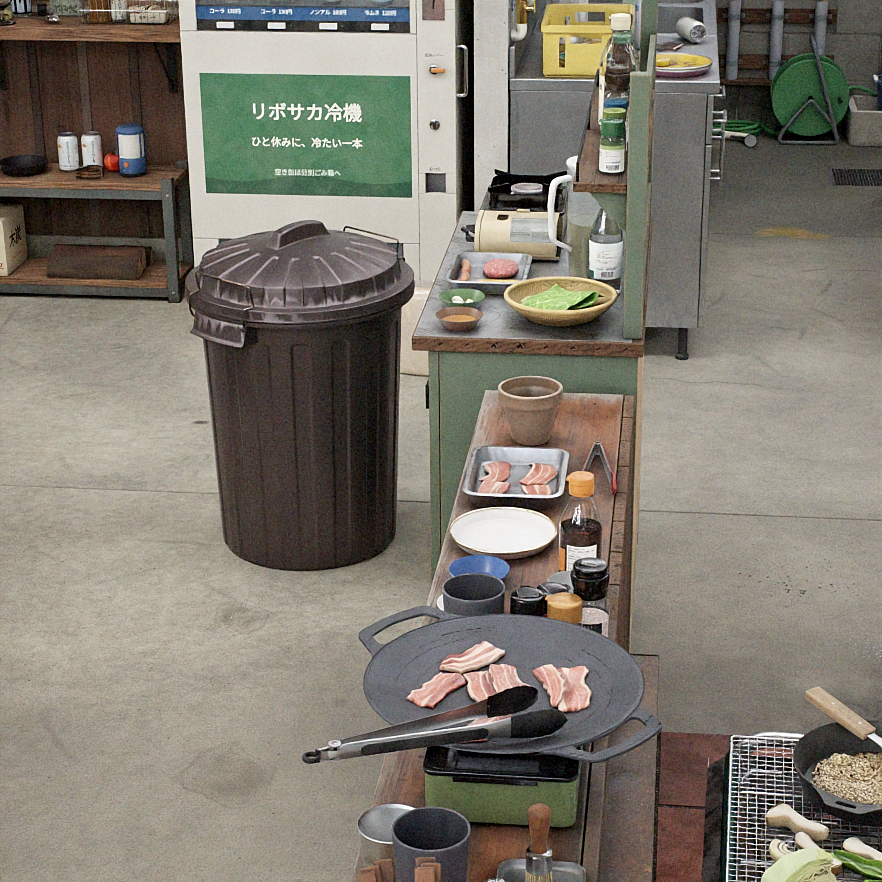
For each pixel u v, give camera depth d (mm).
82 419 5512
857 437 5330
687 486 5036
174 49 6413
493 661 2443
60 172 6477
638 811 2454
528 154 5705
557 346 3693
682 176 5675
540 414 3382
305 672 4152
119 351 6034
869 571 4571
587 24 5905
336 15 5594
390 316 4469
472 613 2627
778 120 8371
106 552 4707
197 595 4491
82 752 3863
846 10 8455
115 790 3735
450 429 3800
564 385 3737
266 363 4391
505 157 5706
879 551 4669
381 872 1948
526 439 3411
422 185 5748
